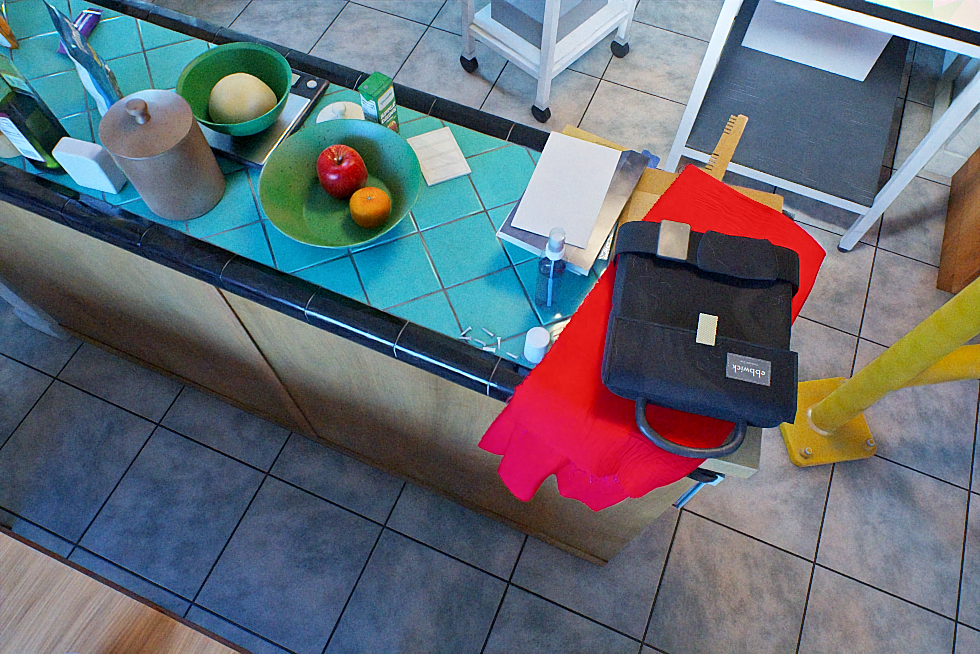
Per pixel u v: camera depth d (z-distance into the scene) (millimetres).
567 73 2494
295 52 1231
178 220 1062
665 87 2468
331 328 1005
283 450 1838
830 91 2153
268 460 1824
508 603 1669
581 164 1024
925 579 1706
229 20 2601
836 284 2096
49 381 1920
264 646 1620
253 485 1793
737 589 1690
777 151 2038
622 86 2467
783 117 2101
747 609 1669
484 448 1053
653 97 2444
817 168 2010
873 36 2042
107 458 1822
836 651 1629
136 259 1148
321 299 999
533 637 1635
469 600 1671
